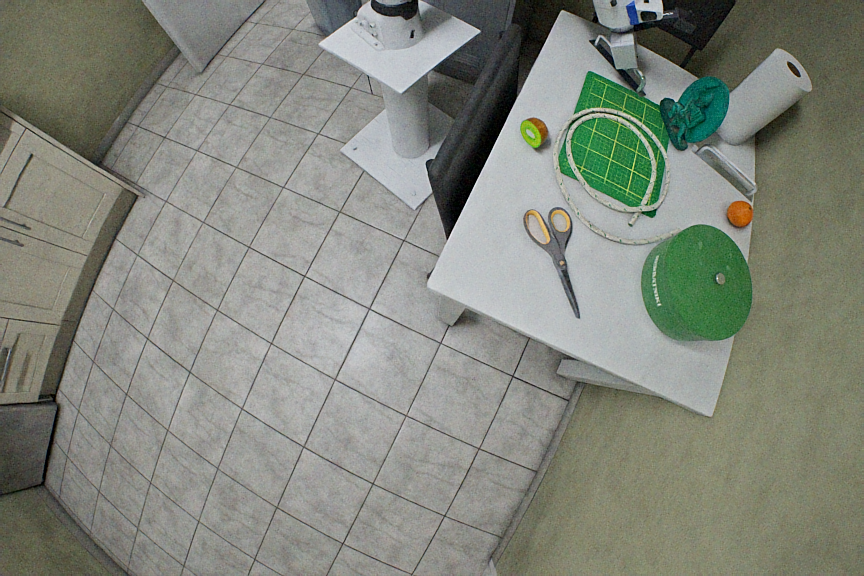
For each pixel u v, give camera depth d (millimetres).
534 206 584
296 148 1429
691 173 605
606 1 468
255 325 1275
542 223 563
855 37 317
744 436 430
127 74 1344
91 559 935
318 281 1310
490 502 1149
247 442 1183
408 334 1273
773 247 519
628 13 473
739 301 463
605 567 568
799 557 228
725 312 459
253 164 1415
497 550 1085
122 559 1030
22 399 942
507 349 1263
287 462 1172
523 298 552
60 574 740
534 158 603
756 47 692
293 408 1214
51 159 841
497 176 595
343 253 1332
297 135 1443
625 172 597
